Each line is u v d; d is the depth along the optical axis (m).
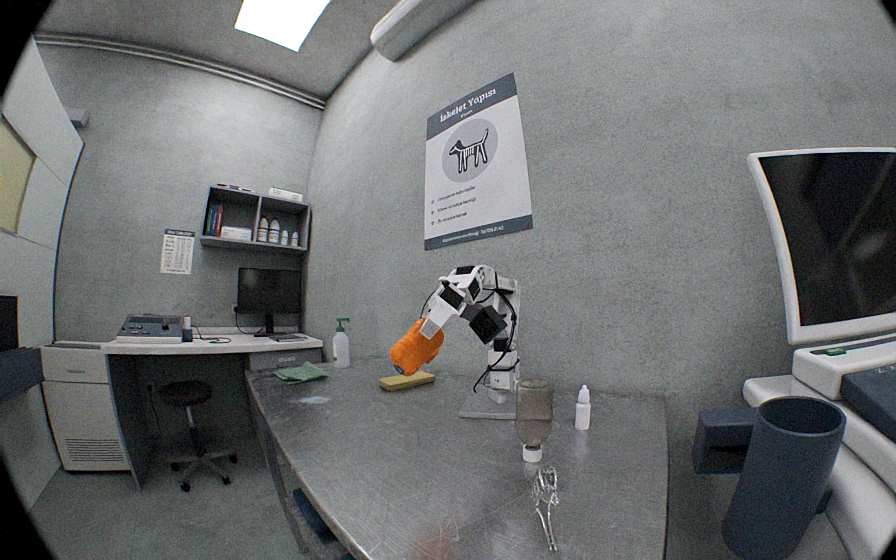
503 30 0.762
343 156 1.511
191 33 0.740
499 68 0.769
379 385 0.662
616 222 0.544
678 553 0.312
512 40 0.736
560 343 0.617
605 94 0.547
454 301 0.344
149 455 0.636
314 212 1.764
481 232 0.784
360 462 0.295
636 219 0.514
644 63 0.467
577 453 0.305
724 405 0.353
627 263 0.526
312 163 1.977
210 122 1.214
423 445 0.358
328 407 0.478
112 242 0.692
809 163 0.169
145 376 0.828
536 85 0.678
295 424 0.376
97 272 0.596
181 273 1.133
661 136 0.466
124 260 0.775
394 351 0.275
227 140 1.357
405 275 0.999
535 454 0.299
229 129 1.355
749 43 0.255
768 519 0.056
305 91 1.860
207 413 1.148
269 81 1.527
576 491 0.224
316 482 0.232
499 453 0.331
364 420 0.436
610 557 0.122
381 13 1.234
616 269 0.542
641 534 0.135
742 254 0.358
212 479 0.777
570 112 0.613
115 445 0.408
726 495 0.291
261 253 1.640
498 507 0.215
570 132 0.615
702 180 0.412
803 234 0.182
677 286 0.452
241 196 1.377
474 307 0.382
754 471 0.088
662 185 0.473
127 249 0.793
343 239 1.376
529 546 0.155
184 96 0.981
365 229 1.221
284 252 1.744
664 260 0.473
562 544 0.151
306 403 0.482
